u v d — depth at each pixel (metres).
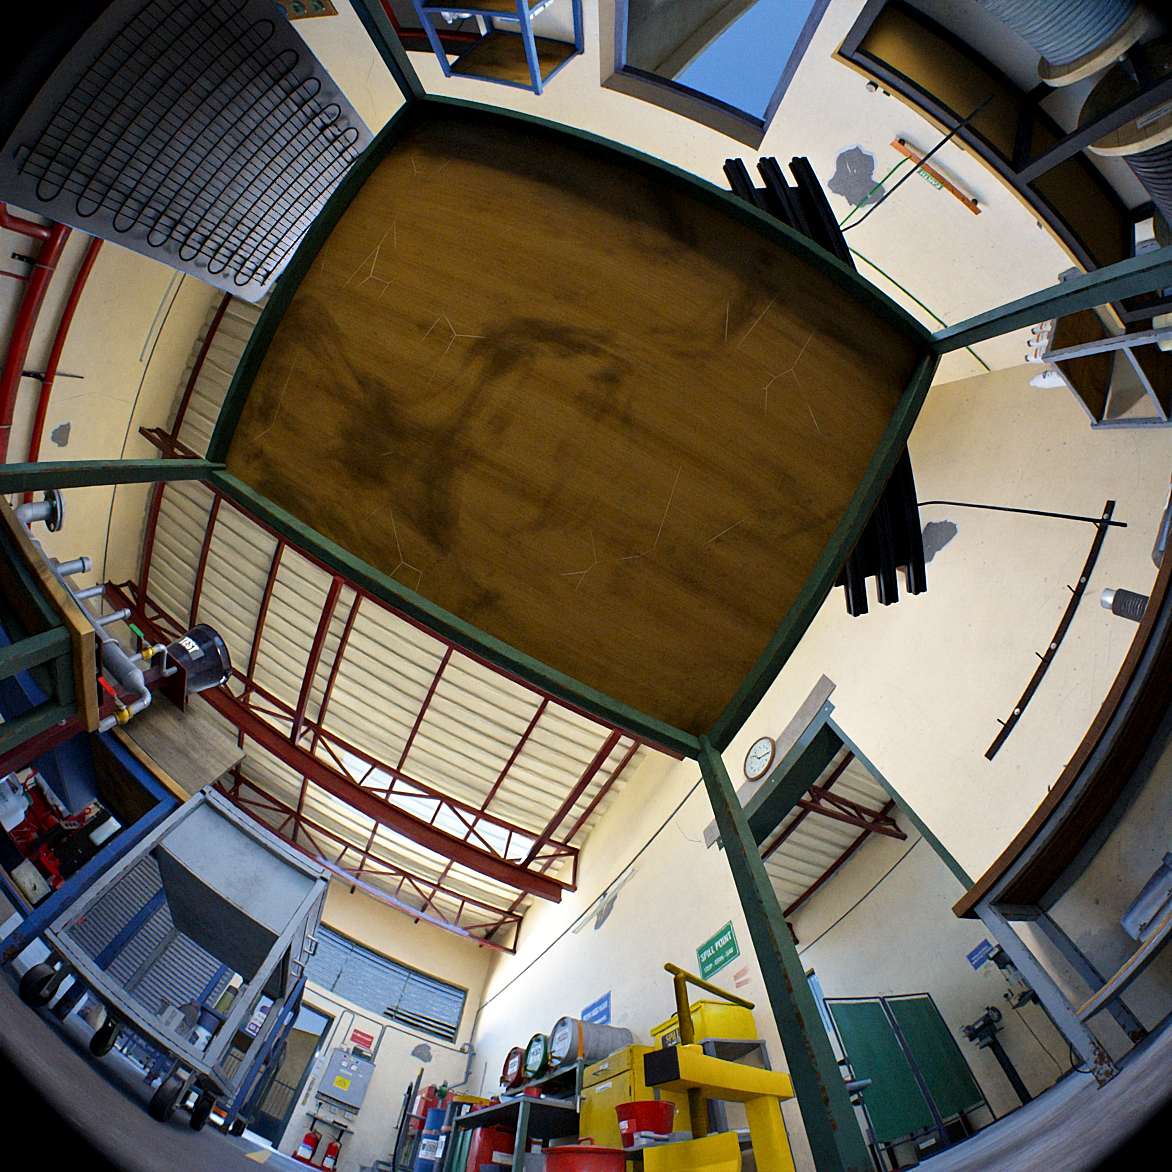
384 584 0.632
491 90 1.783
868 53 0.533
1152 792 0.555
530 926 4.664
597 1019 2.287
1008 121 0.565
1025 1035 1.257
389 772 4.479
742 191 0.571
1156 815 0.505
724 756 3.248
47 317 1.480
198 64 0.180
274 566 4.009
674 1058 0.342
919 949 2.946
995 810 1.104
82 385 2.234
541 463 0.636
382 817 3.691
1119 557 0.990
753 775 2.731
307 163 0.510
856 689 2.283
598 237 0.574
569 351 0.607
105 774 0.870
